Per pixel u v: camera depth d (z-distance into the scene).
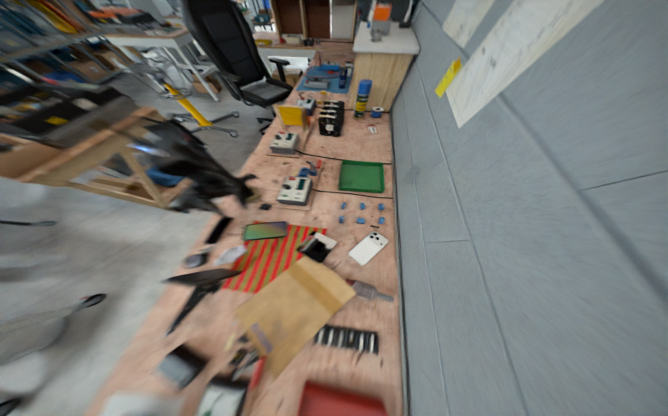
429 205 0.369
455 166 0.307
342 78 0.975
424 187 0.404
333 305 0.396
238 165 1.673
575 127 0.153
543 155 0.175
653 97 0.116
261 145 0.739
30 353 0.890
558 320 0.142
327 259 0.463
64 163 0.675
